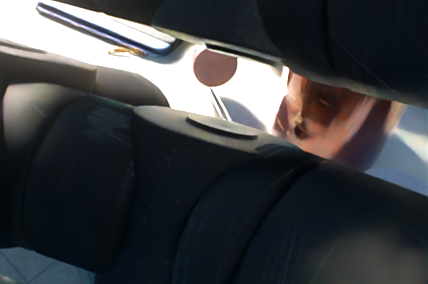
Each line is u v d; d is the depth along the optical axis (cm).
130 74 7.9
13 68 5.2
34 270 110.0
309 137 27.7
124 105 5.2
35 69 5.4
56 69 5.6
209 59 31.1
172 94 33.4
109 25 37.2
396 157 31.0
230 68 32.0
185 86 34.2
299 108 27.0
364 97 24.2
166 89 33.8
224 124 5.3
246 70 36.2
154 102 7.8
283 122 29.1
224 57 31.4
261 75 35.9
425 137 32.6
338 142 27.0
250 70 36.3
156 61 36.0
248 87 34.8
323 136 27.0
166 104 8.2
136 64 35.5
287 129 28.9
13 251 112.9
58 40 36.7
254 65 36.8
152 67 35.4
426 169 30.5
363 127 25.9
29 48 6.0
